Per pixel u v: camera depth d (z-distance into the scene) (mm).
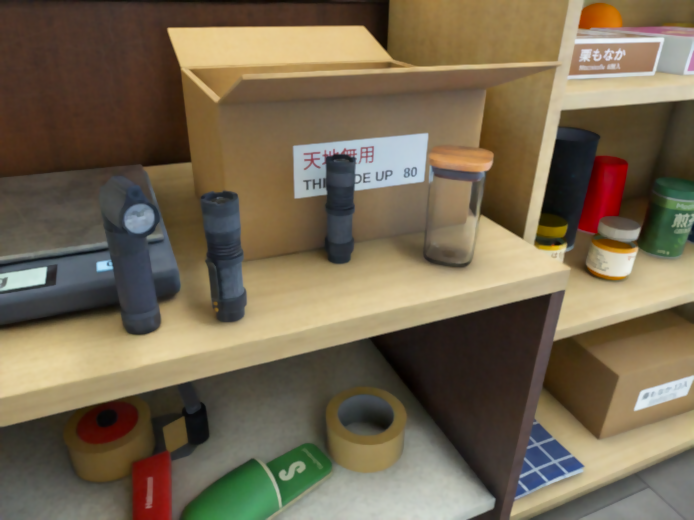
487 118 631
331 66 659
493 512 675
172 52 725
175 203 634
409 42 761
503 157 617
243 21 744
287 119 463
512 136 597
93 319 416
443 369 731
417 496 664
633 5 967
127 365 367
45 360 370
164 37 713
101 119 726
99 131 731
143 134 756
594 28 791
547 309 522
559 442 1026
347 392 757
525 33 553
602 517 1016
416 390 819
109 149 746
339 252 497
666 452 1019
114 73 708
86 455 648
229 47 644
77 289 404
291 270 493
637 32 736
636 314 792
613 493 1065
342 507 648
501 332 597
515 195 609
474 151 481
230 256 389
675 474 1110
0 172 705
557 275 505
